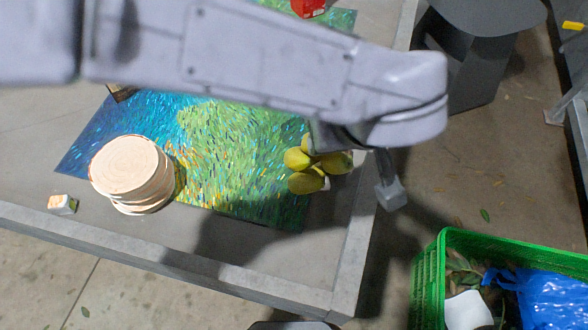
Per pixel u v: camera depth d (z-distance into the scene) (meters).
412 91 0.241
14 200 0.634
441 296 0.909
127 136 0.587
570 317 0.906
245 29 0.190
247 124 0.721
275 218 0.606
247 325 1.159
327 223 0.602
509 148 1.530
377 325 1.153
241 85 0.199
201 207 0.620
